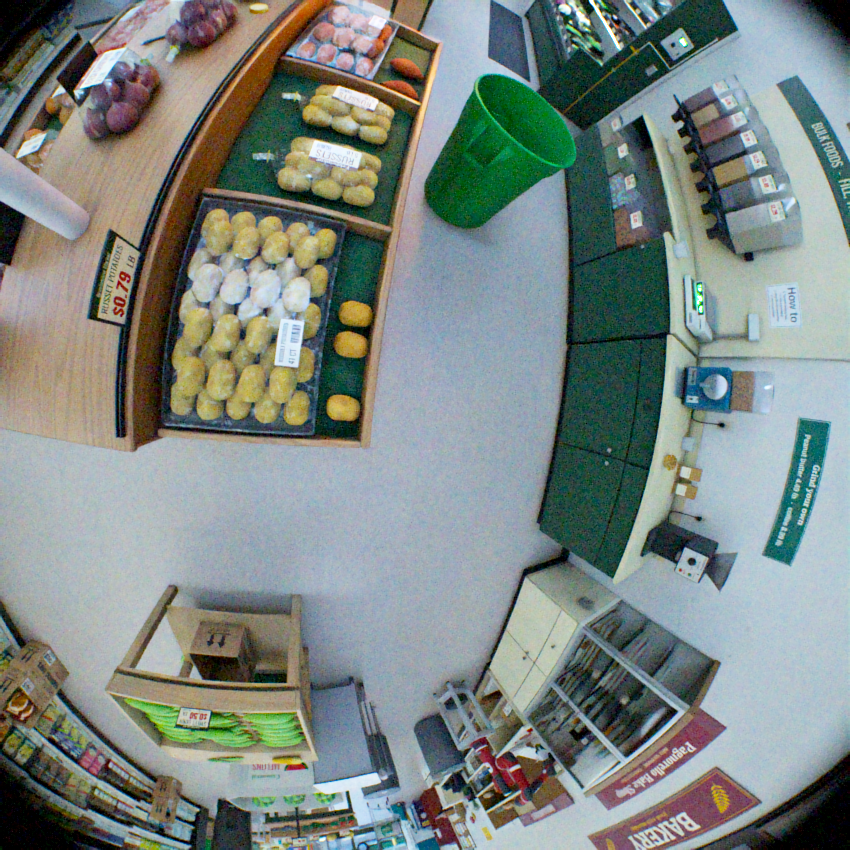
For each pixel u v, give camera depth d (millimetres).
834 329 430
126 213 245
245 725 603
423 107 551
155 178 253
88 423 270
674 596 1172
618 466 1370
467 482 1720
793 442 685
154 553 993
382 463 1487
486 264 1589
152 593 974
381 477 1494
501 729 1790
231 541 1191
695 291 1063
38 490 616
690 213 1159
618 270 1394
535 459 1937
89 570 772
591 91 1343
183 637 917
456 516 1724
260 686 682
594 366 1610
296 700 673
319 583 1413
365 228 578
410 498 1578
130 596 900
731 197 720
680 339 1116
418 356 1493
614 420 1436
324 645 1463
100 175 191
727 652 671
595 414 1580
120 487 903
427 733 1827
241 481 1198
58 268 196
